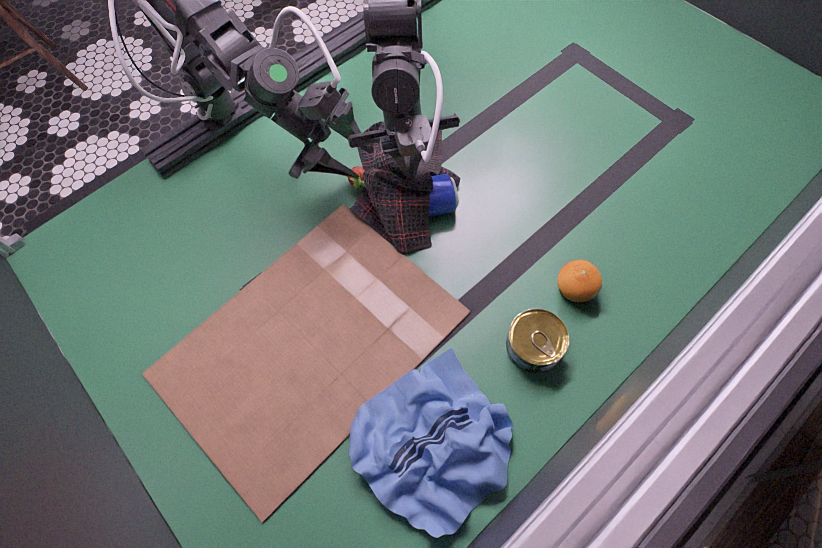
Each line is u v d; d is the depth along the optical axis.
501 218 0.912
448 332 0.818
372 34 0.689
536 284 0.853
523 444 0.744
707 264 0.857
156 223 0.936
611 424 0.416
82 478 0.605
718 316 0.153
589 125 0.996
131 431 0.773
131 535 0.609
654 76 1.046
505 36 1.113
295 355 0.811
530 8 1.150
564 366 0.791
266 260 0.893
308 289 0.861
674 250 0.871
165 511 0.722
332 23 2.236
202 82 0.873
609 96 1.027
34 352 0.740
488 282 0.858
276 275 0.875
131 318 0.855
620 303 0.833
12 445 0.529
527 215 0.912
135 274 0.891
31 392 0.646
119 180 0.983
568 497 0.127
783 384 0.137
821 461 0.505
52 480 0.547
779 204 0.902
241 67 0.719
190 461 0.751
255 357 0.812
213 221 0.933
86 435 0.696
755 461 0.636
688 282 0.844
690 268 0.855
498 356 0.802
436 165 0.938
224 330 0.834
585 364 0.791
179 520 0.716
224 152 1.002
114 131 2.013
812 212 0.165
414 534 0.698
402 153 0.726
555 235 0.892
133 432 0.772
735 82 1.031
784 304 0.152
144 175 0.986
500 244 0.889
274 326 0.834
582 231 0.894
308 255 0.889
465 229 0.905
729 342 0.143
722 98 1.014
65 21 2.319
